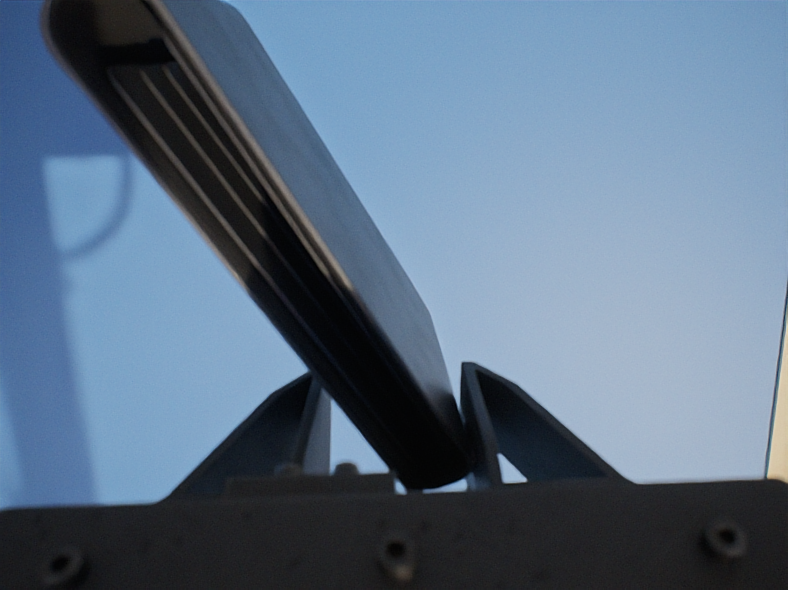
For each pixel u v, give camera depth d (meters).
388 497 0.077
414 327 0.149
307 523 0.075
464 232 0.346
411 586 0.069
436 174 0.338
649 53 0.325
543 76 0.326
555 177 0.340
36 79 0.318
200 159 0.112
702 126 0.336
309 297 0.126
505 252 0.350
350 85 0.324
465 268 0.352
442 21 0.318
